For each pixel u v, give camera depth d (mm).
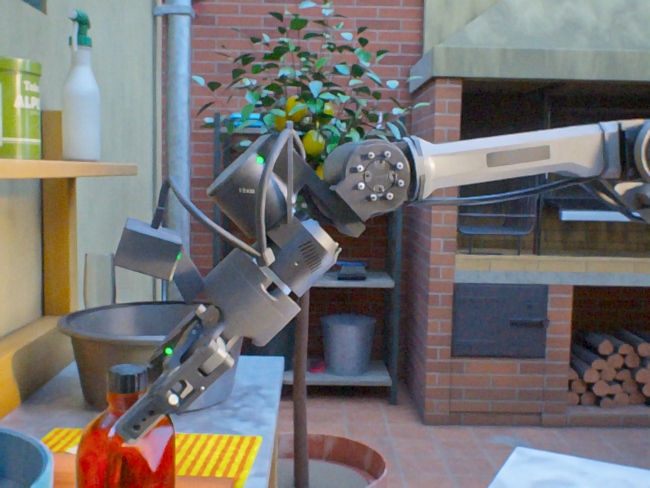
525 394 3618
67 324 1167
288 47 1911
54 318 1407
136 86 2169
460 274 3559
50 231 1418
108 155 1883
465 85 4186
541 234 4231
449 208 3528
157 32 2447
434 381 3606
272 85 1954
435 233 3538
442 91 3476
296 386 2072
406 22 4230
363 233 4339
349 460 2294
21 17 1305
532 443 3412
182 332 631
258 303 589
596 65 3455
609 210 3641
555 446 3380
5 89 911
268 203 589
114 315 1341
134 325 1362
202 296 4361
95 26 1749
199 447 1003
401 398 4052
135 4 2138
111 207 1920
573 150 662
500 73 3453
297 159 598
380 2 4217
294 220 600
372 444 3359
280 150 574
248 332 593
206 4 4205
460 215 3654
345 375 4025
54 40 1474
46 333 1299
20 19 1301
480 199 691
